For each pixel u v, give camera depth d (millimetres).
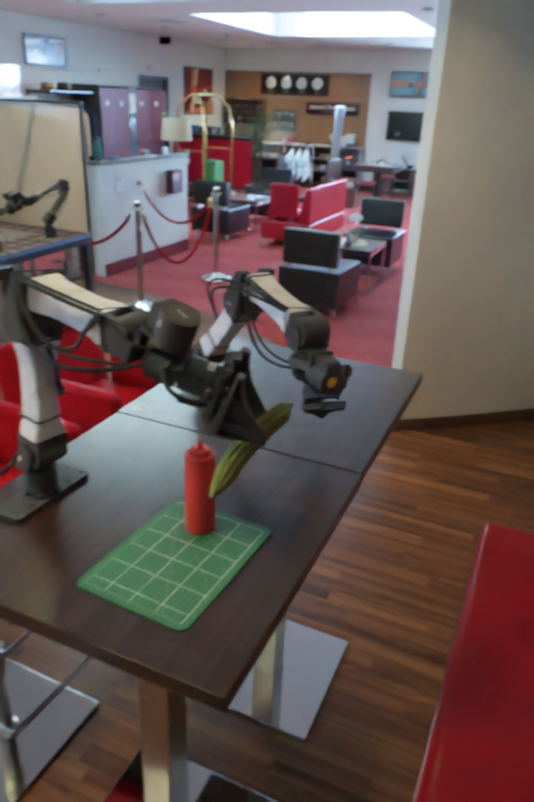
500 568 1670
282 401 1749
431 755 1188
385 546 2884
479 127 3254
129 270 7170
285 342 5246
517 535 1804
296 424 1629
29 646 2291
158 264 7472
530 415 4113
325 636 2372
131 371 2293
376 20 10385
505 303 3721
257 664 2216
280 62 14044
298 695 2133
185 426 1596
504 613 1524
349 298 6023
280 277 5846
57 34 9882
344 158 13818
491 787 1130
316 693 2143
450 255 3512
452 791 1122
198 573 1104
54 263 7329
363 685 2193
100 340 978
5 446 1781
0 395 4144
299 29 10910
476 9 3019
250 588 1079
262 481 1381
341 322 5774
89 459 1436
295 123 14359
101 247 6753
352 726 2048
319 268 5761
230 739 1990
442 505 3197
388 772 1912
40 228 5115
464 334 3741
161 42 11653
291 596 1087
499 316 3747
